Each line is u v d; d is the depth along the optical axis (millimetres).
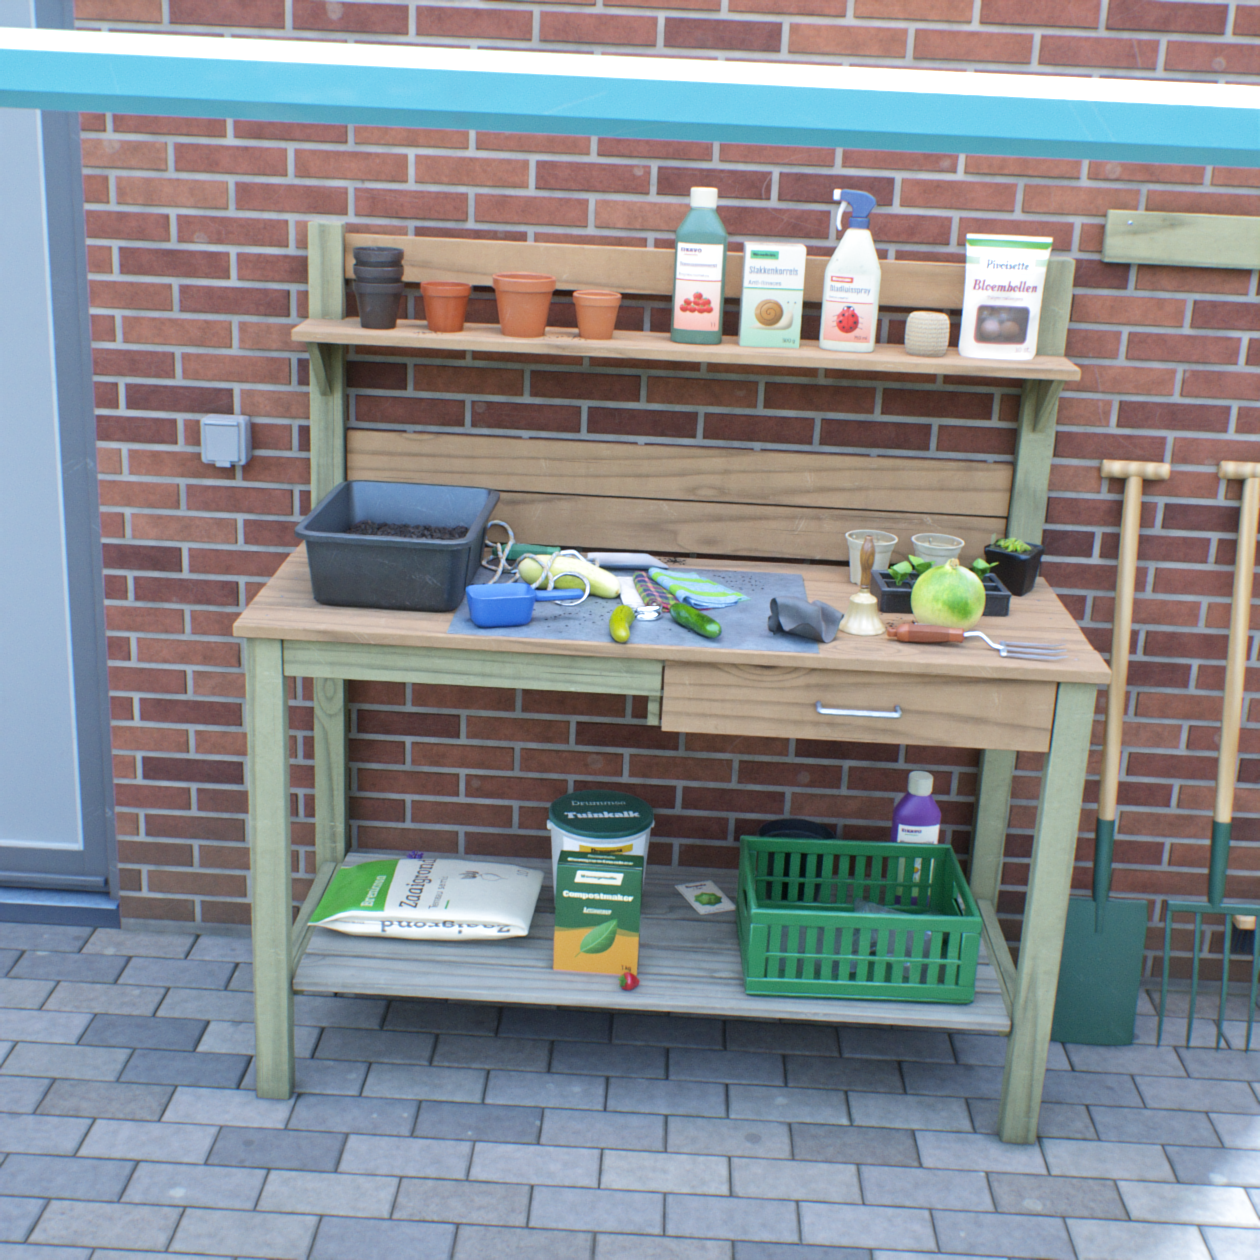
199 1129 2913
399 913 3060
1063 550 3251
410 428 3229
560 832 3157
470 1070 3121
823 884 3219
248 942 3531
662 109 87
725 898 3313
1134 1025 3376
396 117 89
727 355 2952
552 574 2939
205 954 3476
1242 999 3492
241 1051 3147
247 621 2736
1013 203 3062
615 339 3028
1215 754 3369
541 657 2744
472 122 89
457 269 3093
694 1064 3172
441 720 3401
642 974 3040
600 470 3195
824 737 2766
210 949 3496
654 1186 2821
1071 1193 2854
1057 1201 2832
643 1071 3143
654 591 2923
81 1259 2589
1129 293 3106
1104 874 3255
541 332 3013
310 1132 2920
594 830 3127
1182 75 2990
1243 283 3090
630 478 3198
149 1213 2698
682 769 3415
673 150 3054
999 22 2969
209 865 3517
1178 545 3241
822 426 3195
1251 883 3444
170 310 3175
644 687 2754
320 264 3074
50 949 3471
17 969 3387
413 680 2764
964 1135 2997
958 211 3073
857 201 2943
